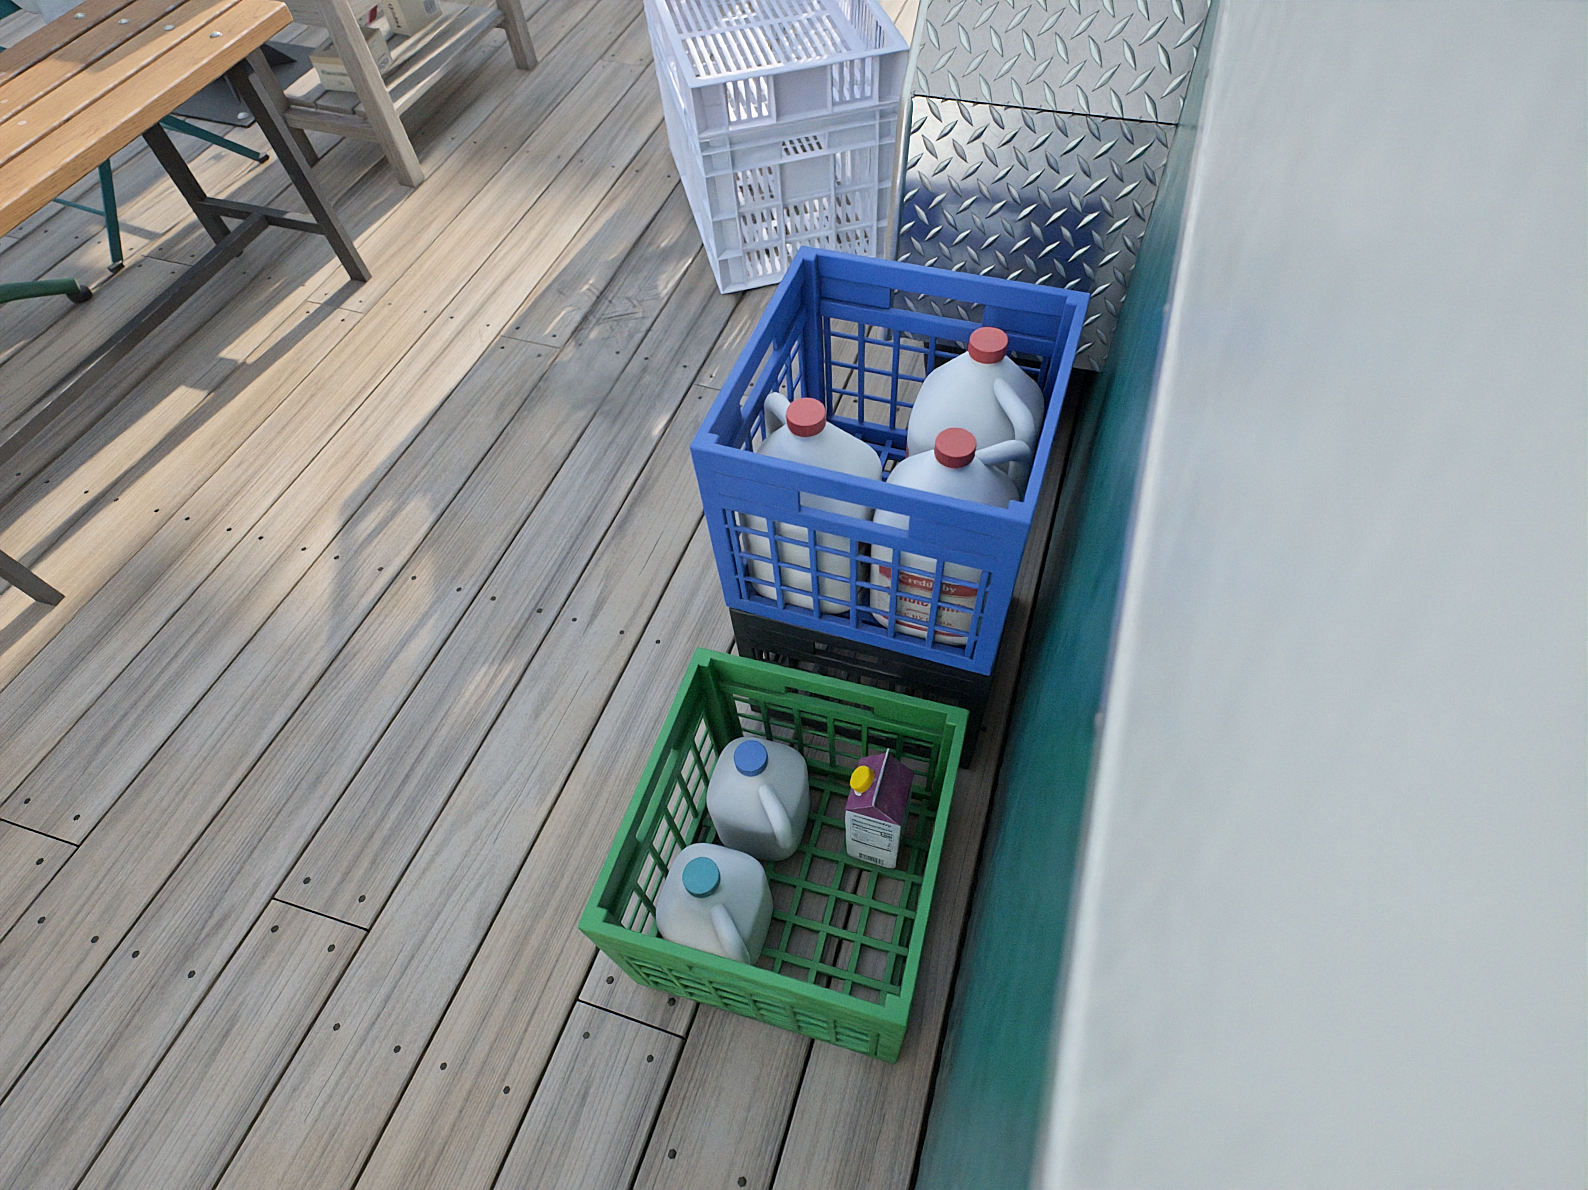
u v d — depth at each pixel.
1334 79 0.273
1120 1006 0.246
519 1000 1.063
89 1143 1.001
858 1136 0.973
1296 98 0.326
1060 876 0.407
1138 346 0.700
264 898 1.145
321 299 1.843
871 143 1.649
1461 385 0.135
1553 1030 0.085
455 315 1.805
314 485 1.550
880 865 1.114
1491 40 0.159
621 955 0.912
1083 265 1.048
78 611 1.416
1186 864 0.214
